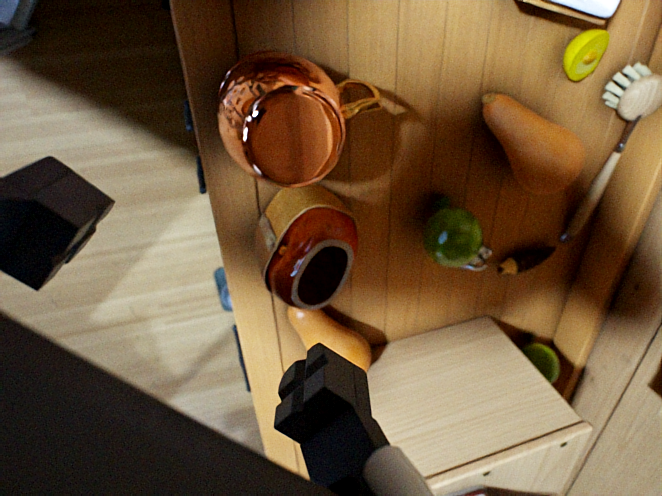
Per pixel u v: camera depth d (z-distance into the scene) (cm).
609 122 47.2
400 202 44.6
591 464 67.0
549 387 48.7
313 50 34.1
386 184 42.9
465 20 36.4
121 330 148.7
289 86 26.1
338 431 9.5
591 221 55.2
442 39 36.7
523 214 50.8
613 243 53.0
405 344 55.4
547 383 49.2
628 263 53.4
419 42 36.2
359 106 29.7
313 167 29.2
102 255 132.0
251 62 28.7
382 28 34.7
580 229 53.0
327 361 10.1
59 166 8.2
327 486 9.3
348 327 52.1
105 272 135.3
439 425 45.6
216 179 37.4
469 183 45.9
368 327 53.2
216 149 36.0
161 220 131.8
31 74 101.7
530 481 46.3
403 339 56.1
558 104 43.9
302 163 28.8
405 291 51.8
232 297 44.7
